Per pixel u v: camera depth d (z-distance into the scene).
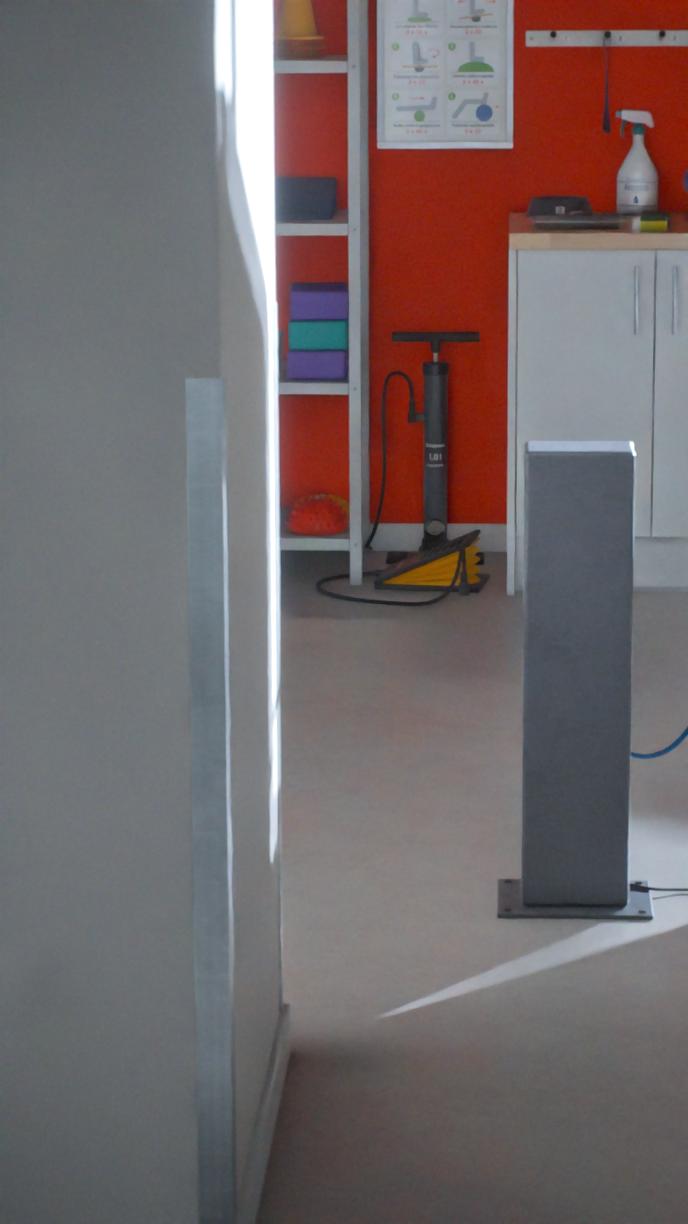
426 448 8.049
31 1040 3.644
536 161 8.051
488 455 8.218
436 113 8.033
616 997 4.712
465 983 4.780
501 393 8.182
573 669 5.051
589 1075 4.383
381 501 8.093
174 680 3.543
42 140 3.423
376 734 6.319
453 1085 4.347
